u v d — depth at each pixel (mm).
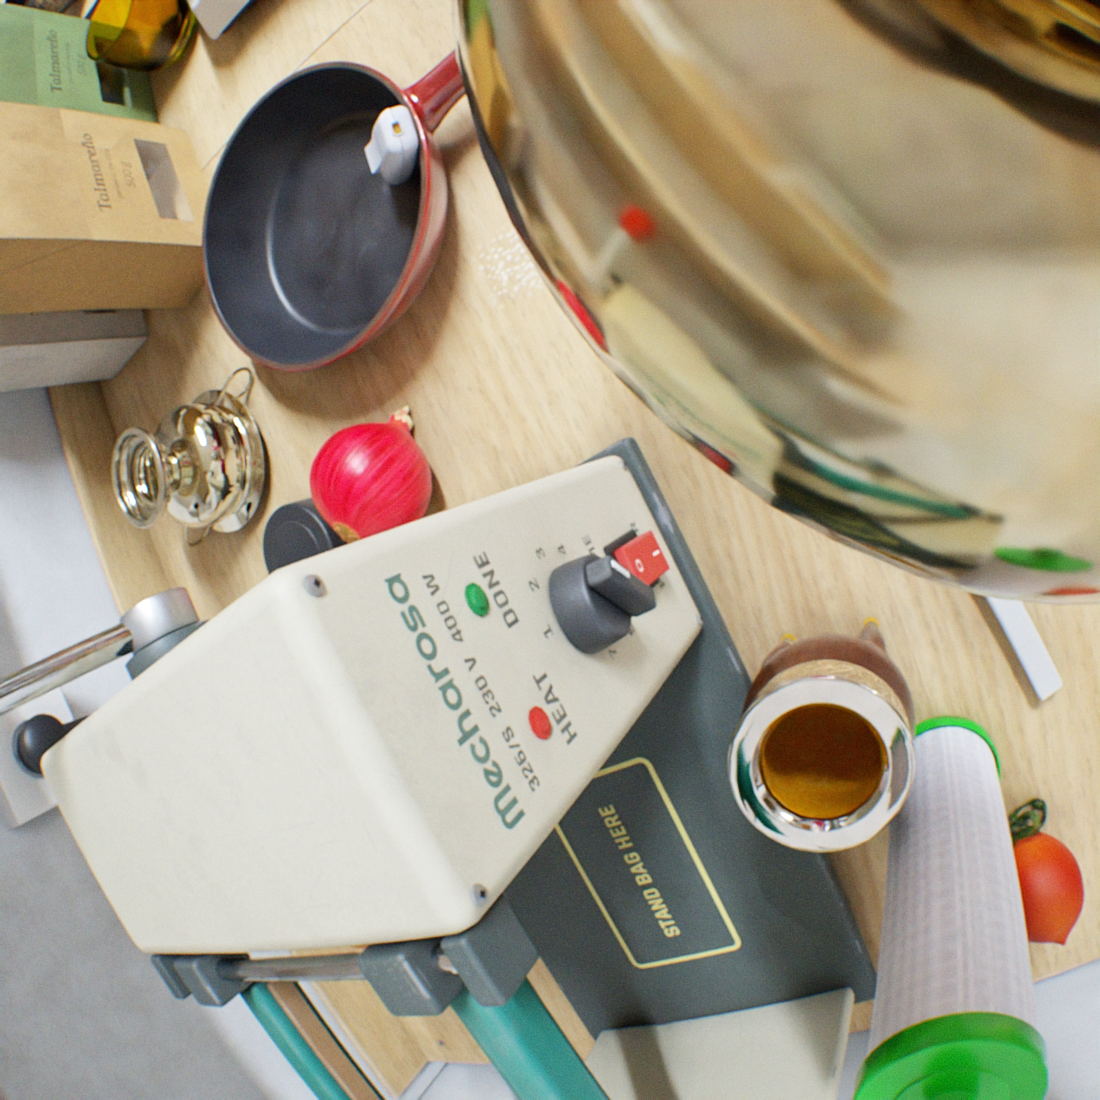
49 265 382
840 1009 381
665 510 395
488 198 421
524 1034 207
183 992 266
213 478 494
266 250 490
